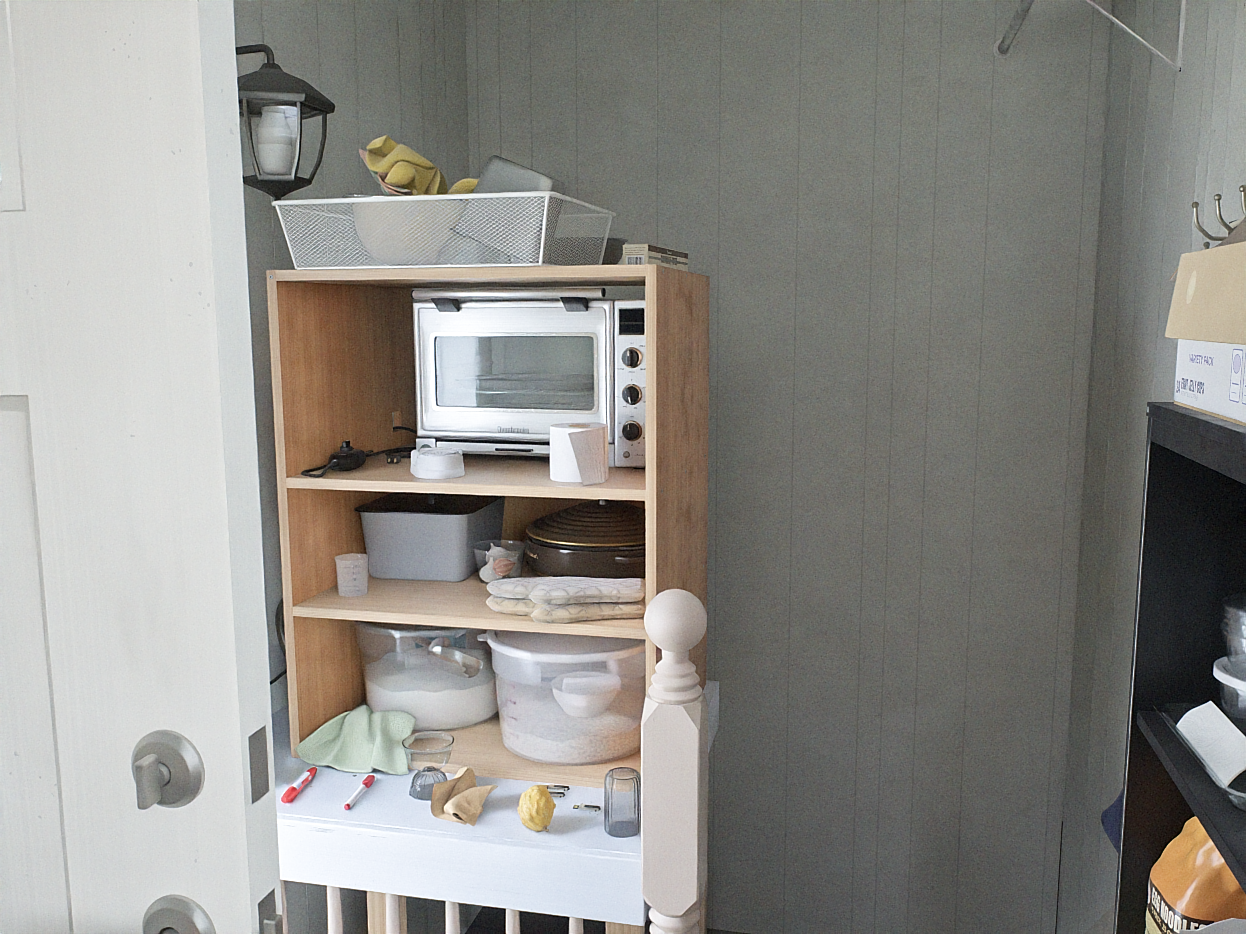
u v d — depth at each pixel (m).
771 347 3.278
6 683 0.886
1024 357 3.115
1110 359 2.816
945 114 3.070
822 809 3.451
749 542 3.381
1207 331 0.997
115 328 0.801
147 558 0.824
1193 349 1.090
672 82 3.233
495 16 3.328
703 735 1.682
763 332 3.277
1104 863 2.710
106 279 0.797
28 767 0.893
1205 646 1.192
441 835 1.817
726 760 3.502
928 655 3.302
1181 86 2.225
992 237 3.089
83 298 0.804
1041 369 3.109
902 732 3.355
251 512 0.833
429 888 1.827
